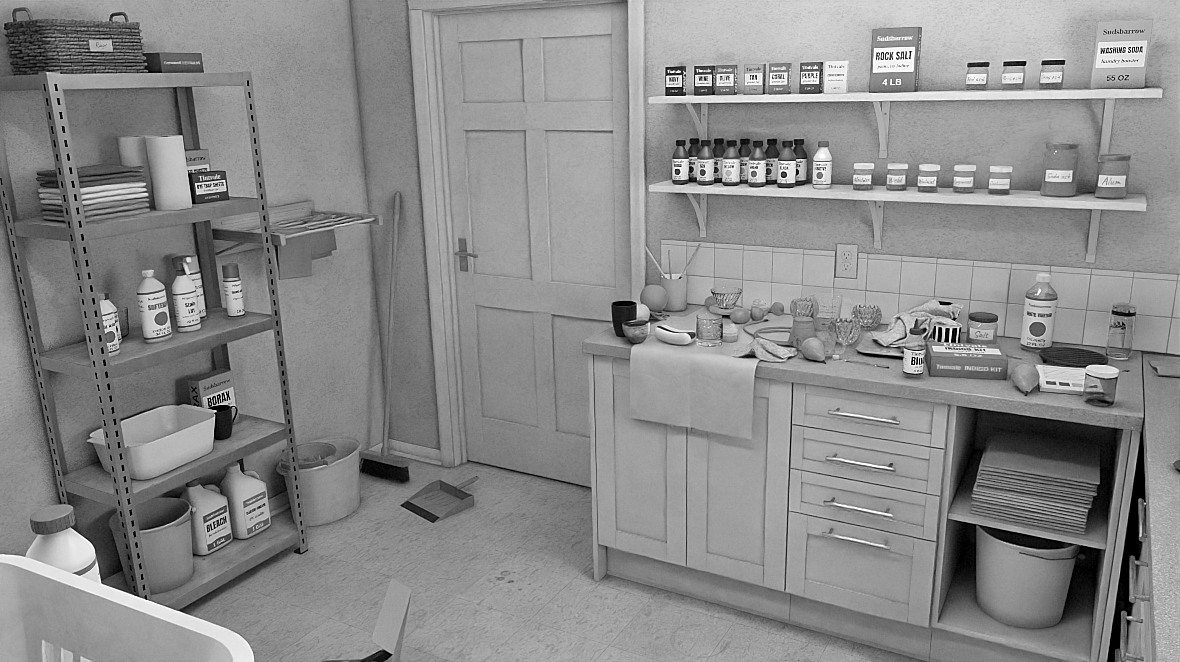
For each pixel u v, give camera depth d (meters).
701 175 3.138
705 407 2.824
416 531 3.687
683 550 3.063
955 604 2.787
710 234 3.360
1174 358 2.682
